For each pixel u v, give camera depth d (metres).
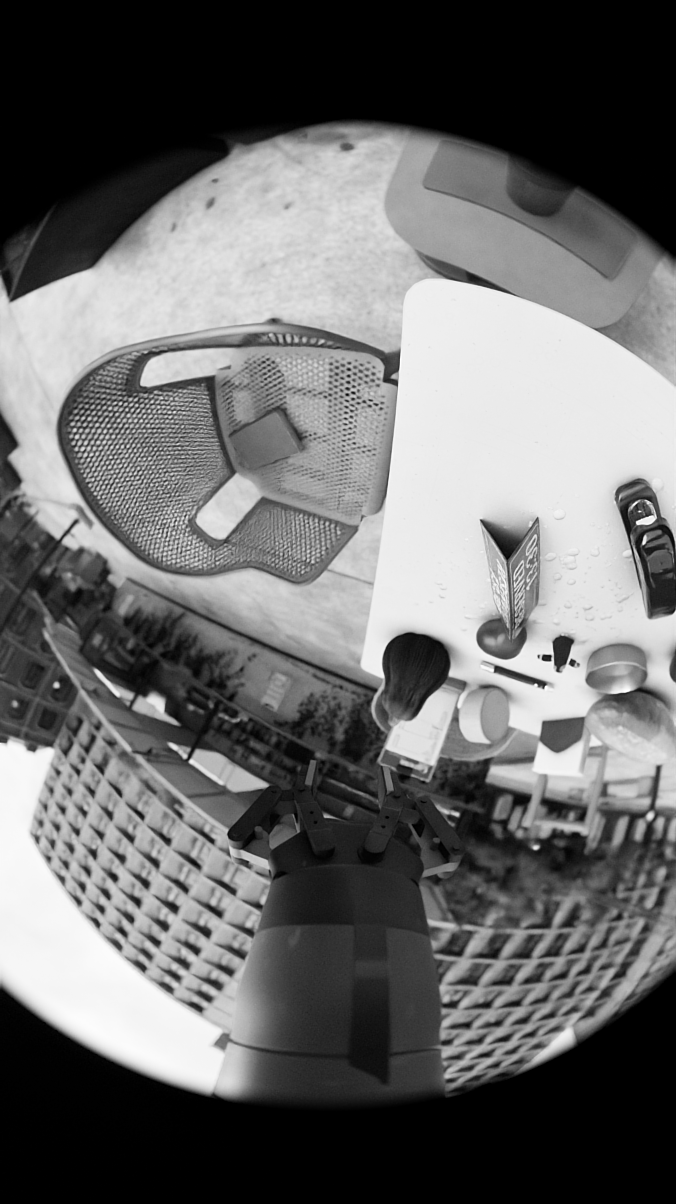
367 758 3.248
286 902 0.068
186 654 4.260
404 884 0.077
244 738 5.813
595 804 1.257
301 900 0.068
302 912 0.061
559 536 0.187
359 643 2.586
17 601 2.516
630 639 0.210
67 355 0.718
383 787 0.179
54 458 2.027
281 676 3.907
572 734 0.409
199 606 4.303
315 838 0.116
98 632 5.231
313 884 0.075
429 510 0.242
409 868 0.100
